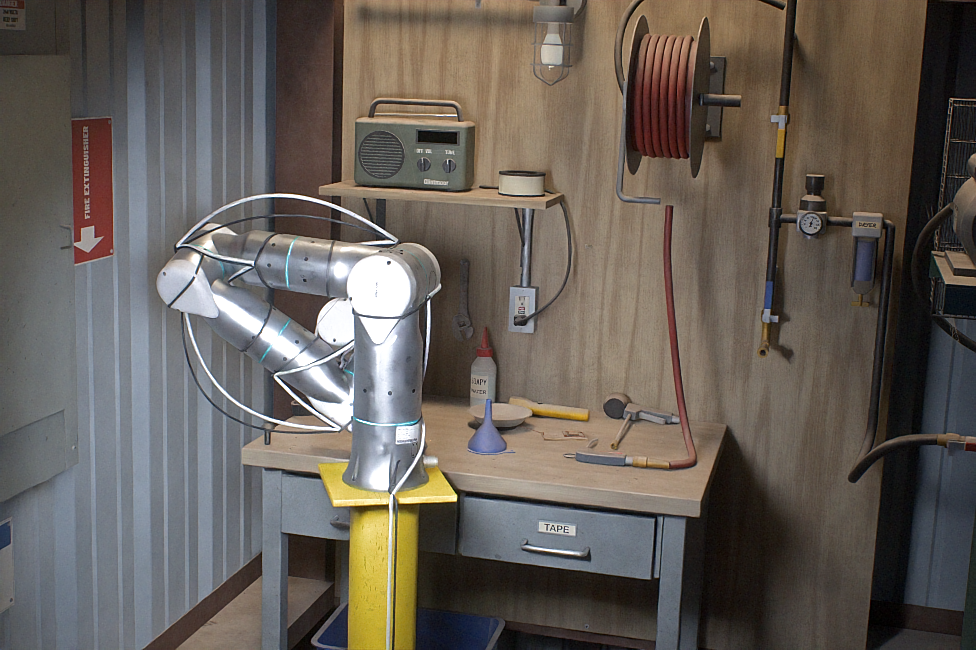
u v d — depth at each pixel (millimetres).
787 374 3190
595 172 3219
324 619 3638
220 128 3185
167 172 2953
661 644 2789
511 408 3200
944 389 3322
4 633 2506
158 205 2926
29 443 2343
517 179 3113
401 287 2379
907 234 3281
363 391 2451
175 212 3004
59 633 2734
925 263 3313
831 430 3187
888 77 3018
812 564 3255
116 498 2865
